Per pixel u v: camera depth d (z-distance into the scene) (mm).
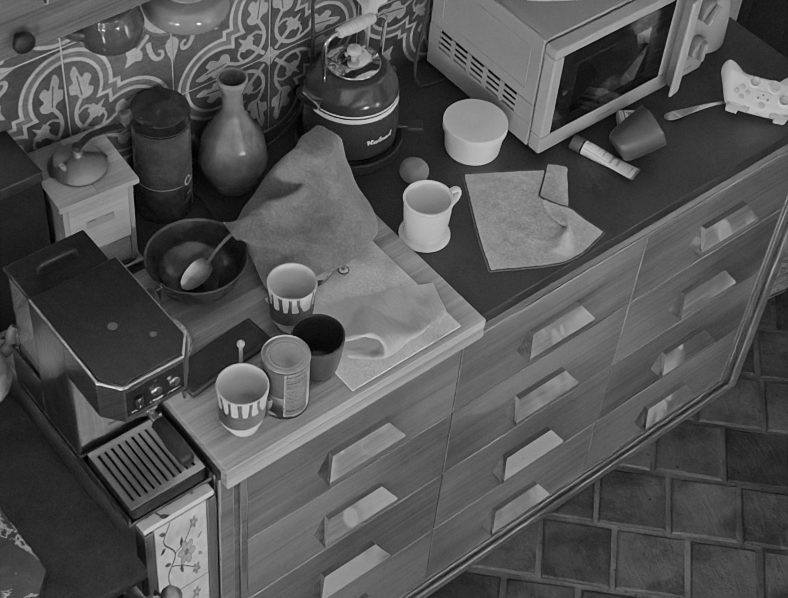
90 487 2429
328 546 2695
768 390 3667
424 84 2926
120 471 2328
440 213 2583
